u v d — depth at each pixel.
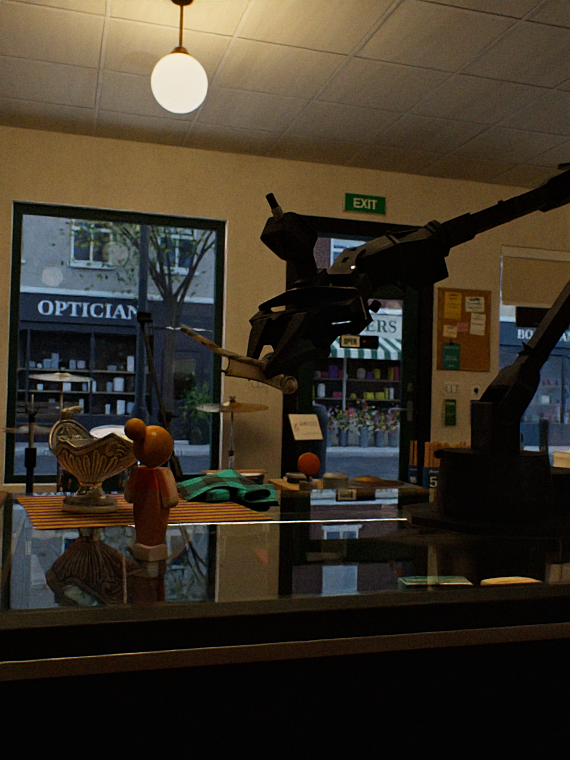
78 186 5.309
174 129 5.170
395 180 6.000
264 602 0.549
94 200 5.338
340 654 0.539
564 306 0.884
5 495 1.015
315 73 4.223
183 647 0.508
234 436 5.603
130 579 4.441
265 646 0.523
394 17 3.585
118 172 5.388
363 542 2.396
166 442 0.636
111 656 0.494
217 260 5.675
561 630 0.591
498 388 0.901
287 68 4.168
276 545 2.580
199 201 5.551
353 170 5.899
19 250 5.277
